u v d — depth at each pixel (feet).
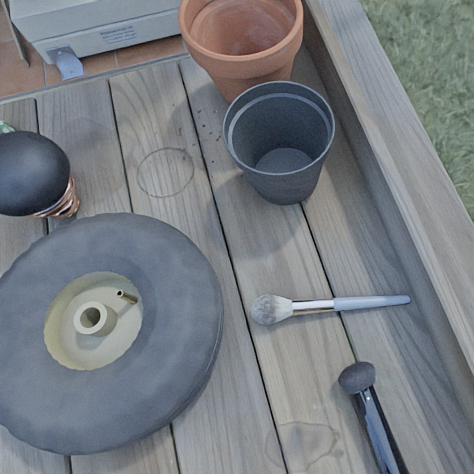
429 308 1.548
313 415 1.543
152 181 1.913
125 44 2.750
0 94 2.694
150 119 2.043
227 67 1.627
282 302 1.609
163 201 1.875
